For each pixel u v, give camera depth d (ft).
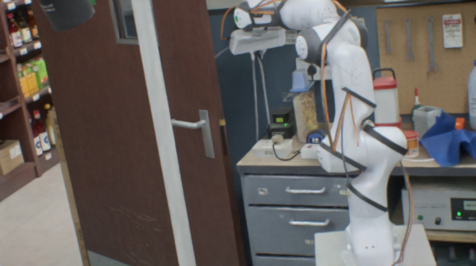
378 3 9.529
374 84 9.300
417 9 9.392
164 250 10.911
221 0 10.320
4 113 17.306
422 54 9.550
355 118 7.457
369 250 7.603
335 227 9.175
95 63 10.615
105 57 10.418
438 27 9.374
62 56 11.103
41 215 16.245
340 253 8.108
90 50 10.598
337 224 9.152
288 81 10.361
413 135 8.772
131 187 10.972
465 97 9.536
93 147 11.307
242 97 10.684
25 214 16.421
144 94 10.099
